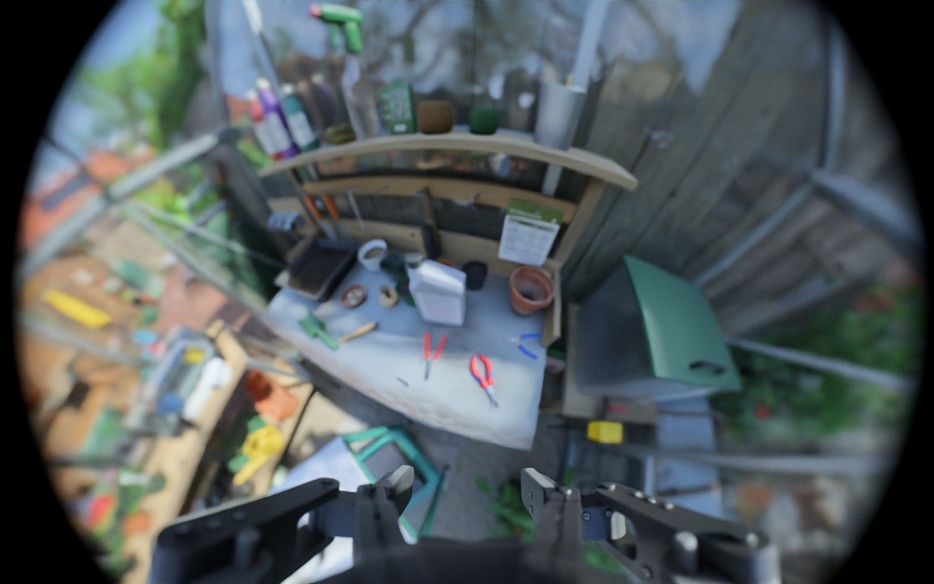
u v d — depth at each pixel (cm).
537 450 94.3
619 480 75.0
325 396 106.2
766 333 37.8
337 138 28.4
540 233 46.0
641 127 22.7
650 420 40.1
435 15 15.4
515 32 16.6
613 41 12.7
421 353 50.4
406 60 23.7
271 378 78.6
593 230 49.1
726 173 18.3
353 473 33.9
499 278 67.4
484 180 48.2
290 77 23.8
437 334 54.0
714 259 34.5
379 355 49.1
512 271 65.3
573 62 18.4
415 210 64.3
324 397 105.6
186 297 143.4
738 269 31.0
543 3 11.2
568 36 14.8
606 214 44.3
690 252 38.0
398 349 50.6
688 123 16.9
